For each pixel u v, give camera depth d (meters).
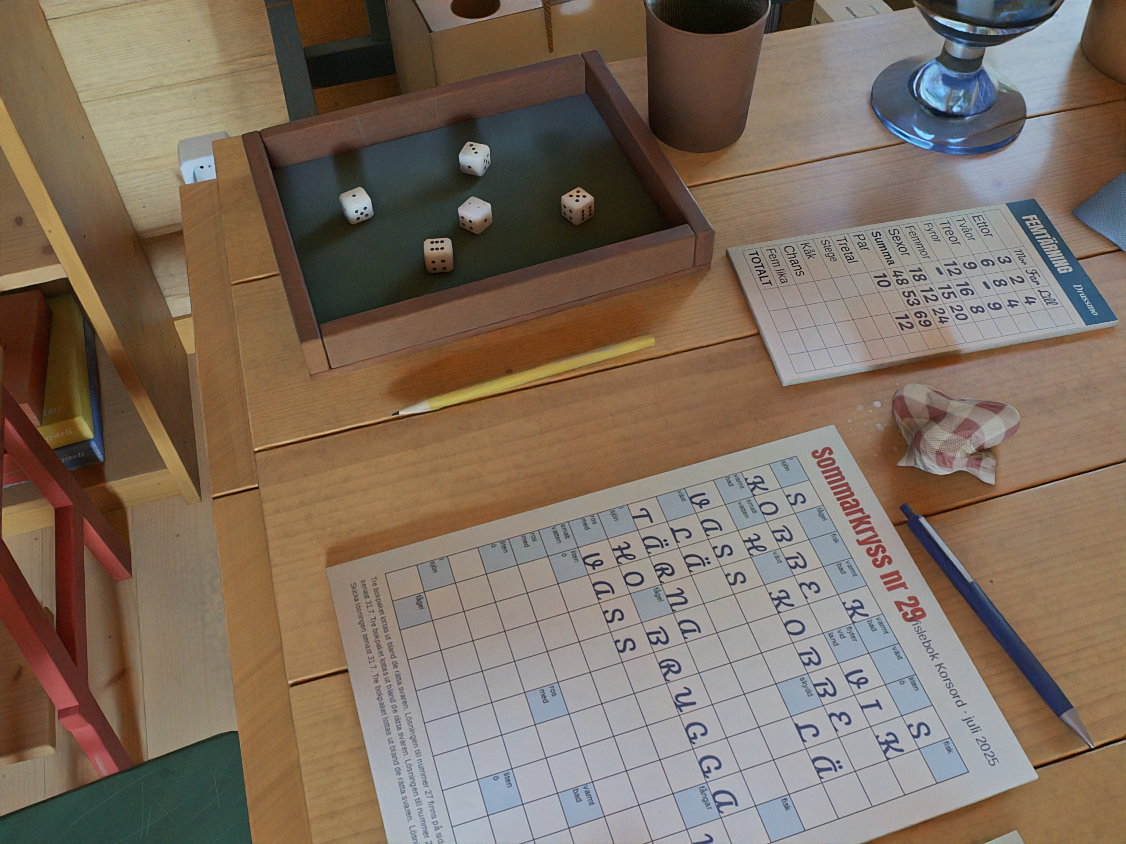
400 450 0.583
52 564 1.405
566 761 0.478
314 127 0.699
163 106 1.311
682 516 0.551
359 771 0.480
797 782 0.469
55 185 1.071
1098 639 0.508
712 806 0.464
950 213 0.675
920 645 0.506
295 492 0.569
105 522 1.323
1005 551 0.538
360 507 0.563
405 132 0.725
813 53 0.785
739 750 0.479
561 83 0.738
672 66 0.671
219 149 0.737
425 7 0.934
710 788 0.469
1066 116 0.737
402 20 0.920
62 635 1.116
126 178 1.374
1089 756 0.475
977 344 0.611
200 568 1.397
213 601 1.368
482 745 0.483
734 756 0.477
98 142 1.323
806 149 0.721
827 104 0.749
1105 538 0.540
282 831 0.496
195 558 1.406
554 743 0.483
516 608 0.523
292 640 0.519
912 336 0.616
